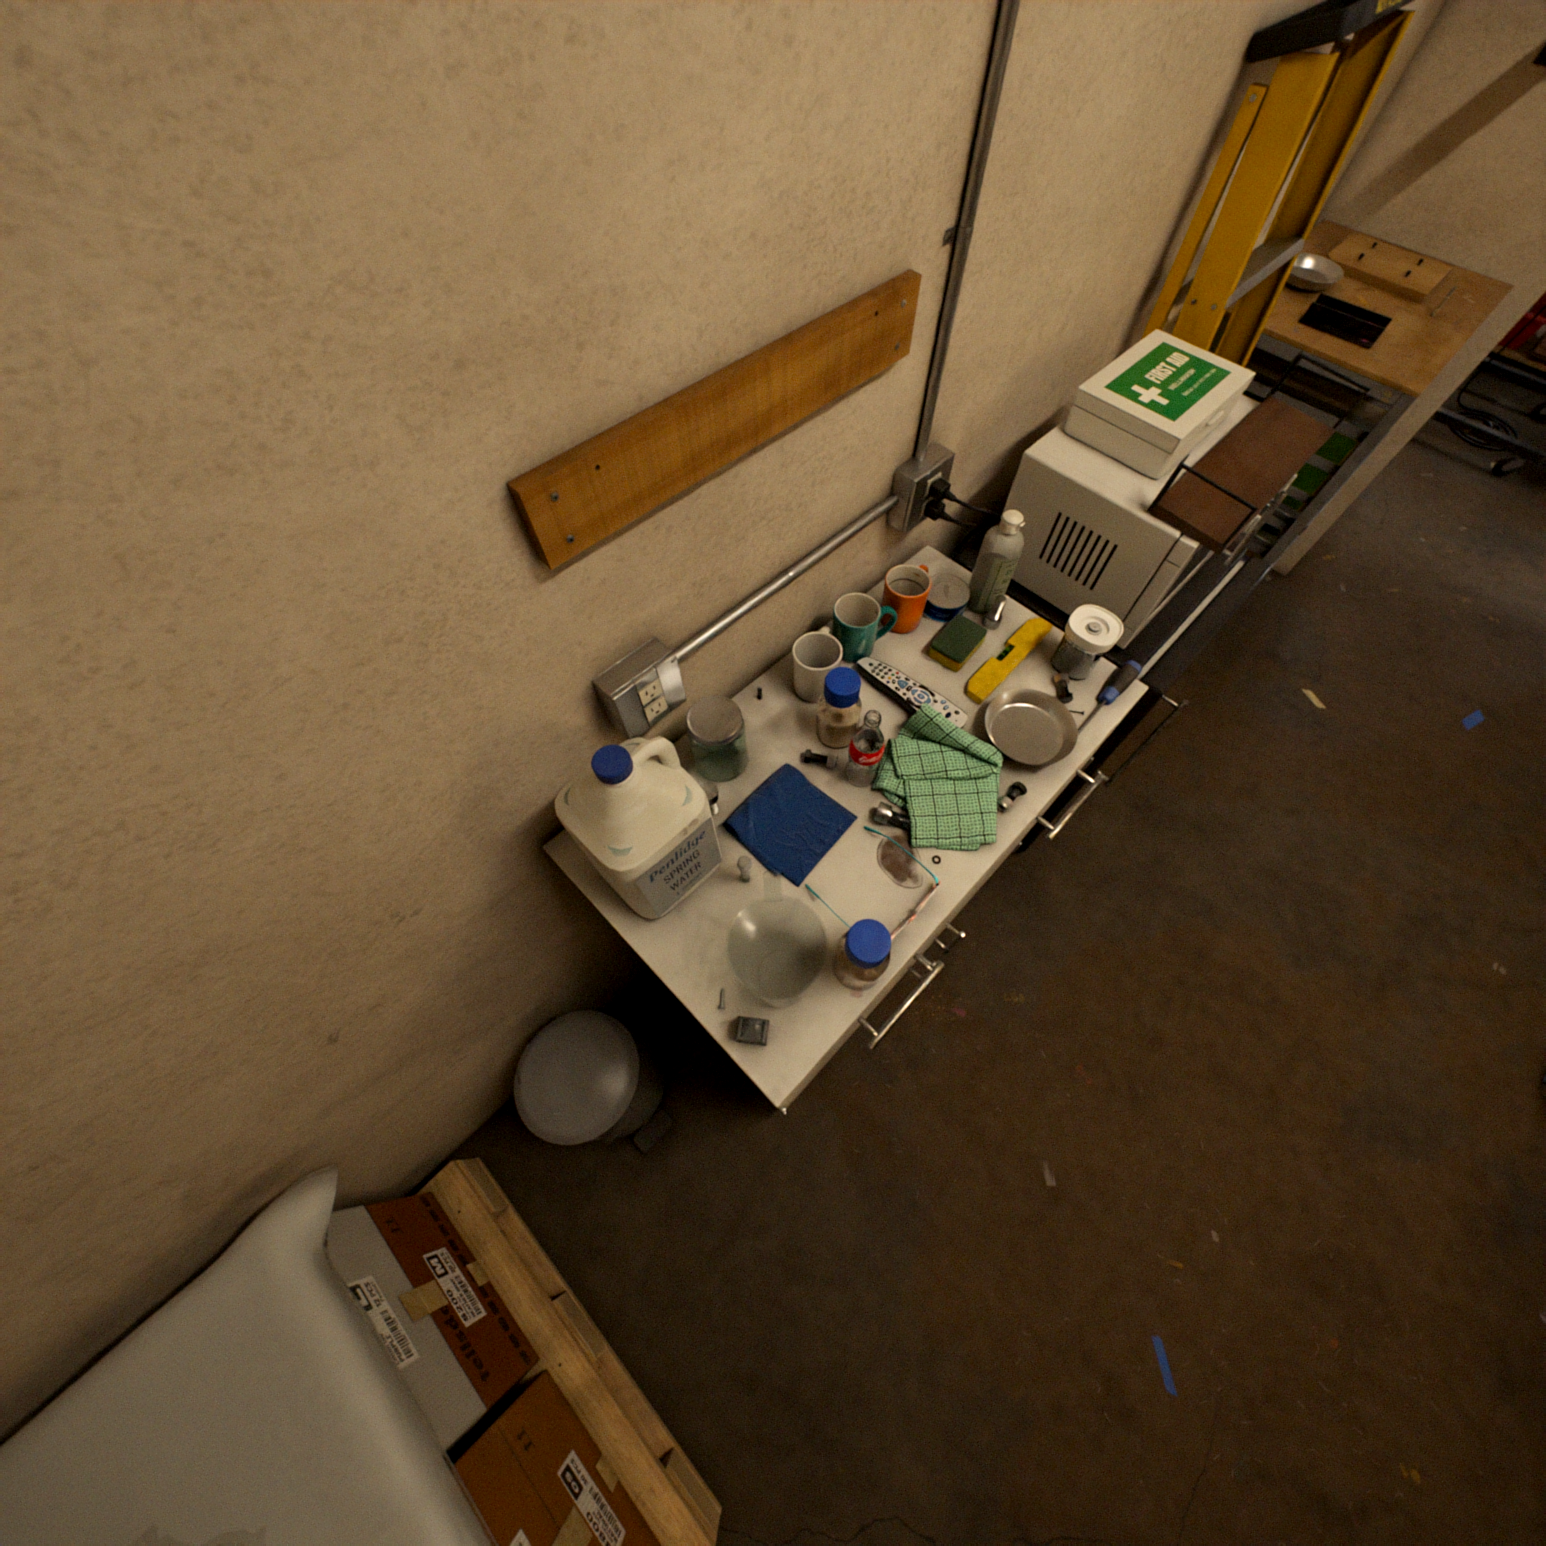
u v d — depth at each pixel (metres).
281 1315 0.884
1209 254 1.177
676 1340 1.375
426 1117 1.293
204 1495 0.799
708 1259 1.443
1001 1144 1.565
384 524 0.510
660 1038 1.661
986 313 0.935
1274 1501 1.279
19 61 0.278
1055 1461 1.299
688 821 0.757
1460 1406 1.355
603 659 0.804
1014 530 1.038
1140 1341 1.393
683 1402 1.328
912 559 1.253
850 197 0.635
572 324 0.518
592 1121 1.239
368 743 0.629
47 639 0.406
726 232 0.564
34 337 0.328
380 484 0.489
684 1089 1.606
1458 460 2.904
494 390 0.506
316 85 0.343
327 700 0.569
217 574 0.450
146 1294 0.960
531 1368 1.227
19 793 0.446
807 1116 1.584
